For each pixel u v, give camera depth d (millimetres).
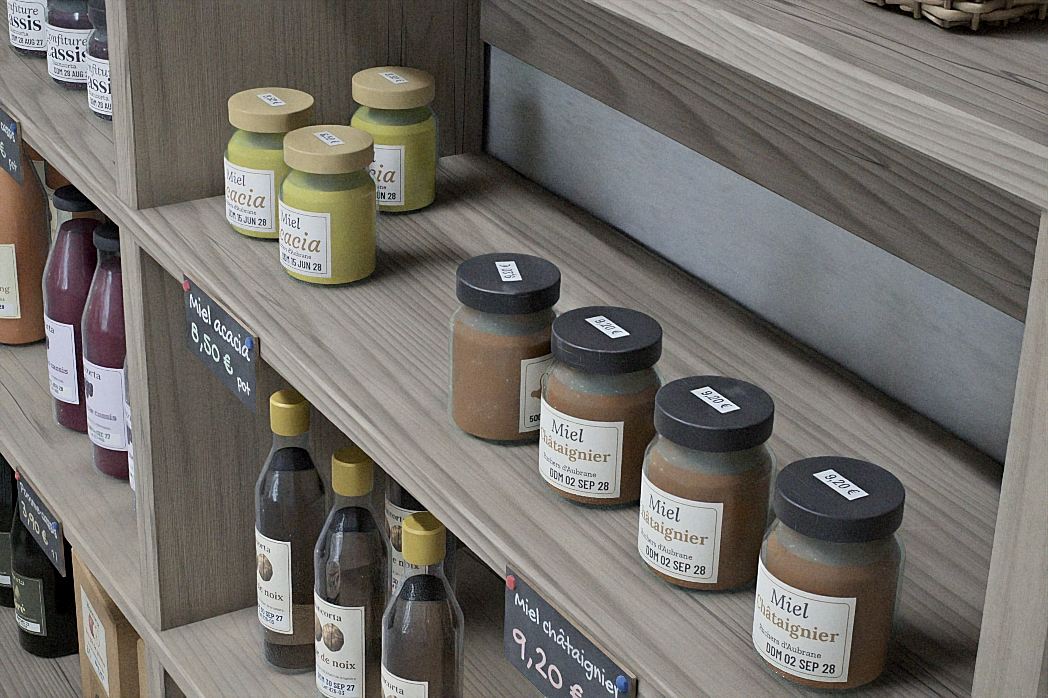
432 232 1613
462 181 1719
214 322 1503
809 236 1422
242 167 1558
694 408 1111
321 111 1692
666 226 1576
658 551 1133
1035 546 793
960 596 1143
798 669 1045
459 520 1221
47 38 1898
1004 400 1282
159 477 1747
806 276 1434
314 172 1469
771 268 1468
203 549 1800
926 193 1289
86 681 2356
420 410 1332
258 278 1521
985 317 1282
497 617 1846
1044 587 793
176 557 1788
